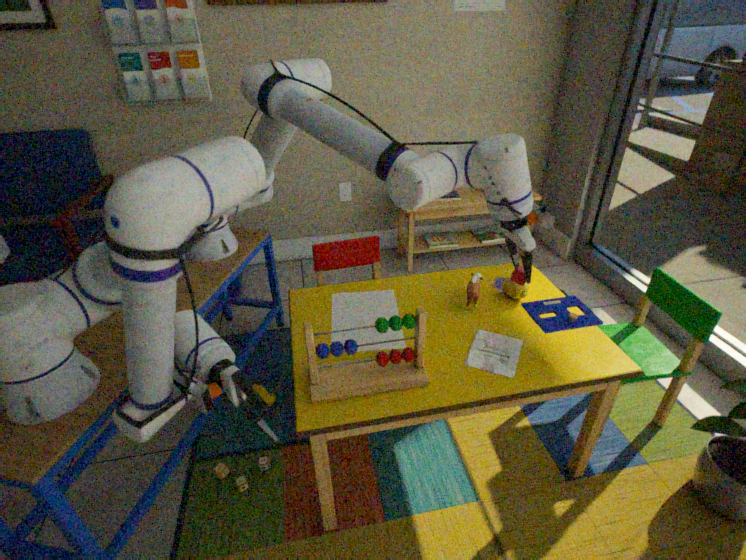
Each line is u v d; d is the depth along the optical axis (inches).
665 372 54.12
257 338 71.27
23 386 36.59
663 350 57.67
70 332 38.56
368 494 52.32
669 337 76.67
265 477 54.56
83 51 75.71
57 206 82.57
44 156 79.01
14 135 77.11
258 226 99.26
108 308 40.66
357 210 102.14
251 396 32.92
